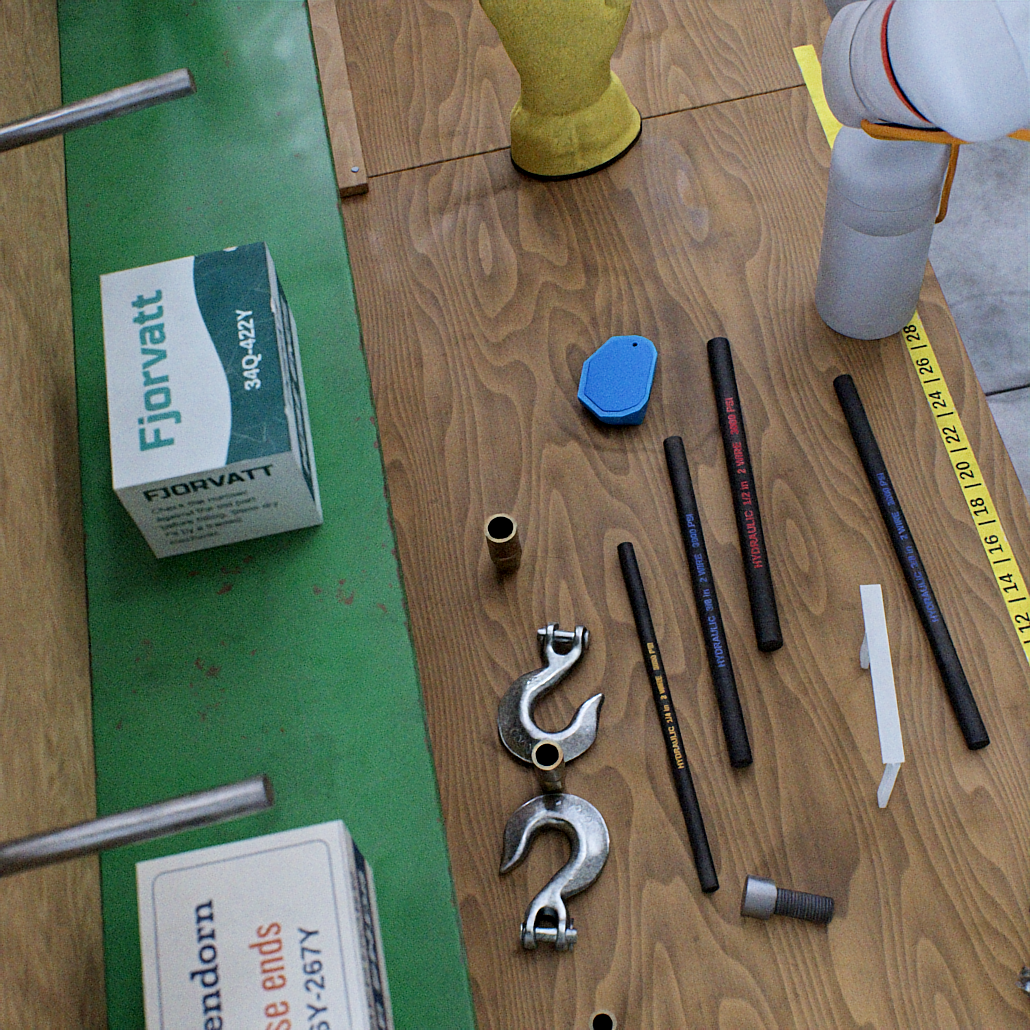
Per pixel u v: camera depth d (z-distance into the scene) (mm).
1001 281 2436
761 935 1134
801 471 1319
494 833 1193
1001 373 2354
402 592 872
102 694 860
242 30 1104
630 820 1187
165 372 863
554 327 1419
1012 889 1132
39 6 1083
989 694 1206
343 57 1595
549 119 1448
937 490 1297
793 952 1126
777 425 1344
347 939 698
